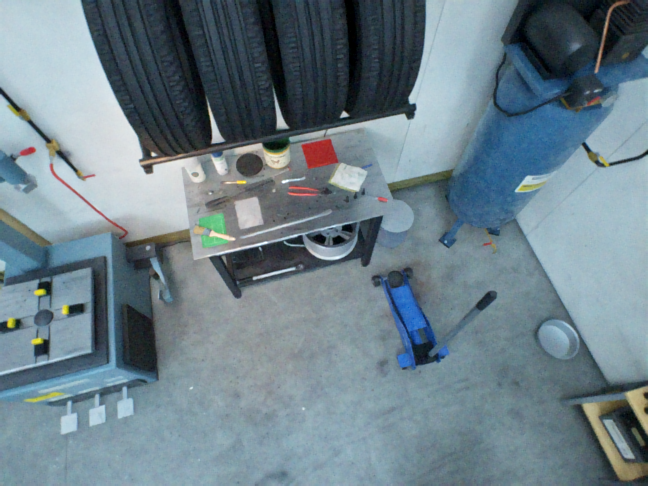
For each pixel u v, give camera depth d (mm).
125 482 2265
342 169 2182
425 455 2326
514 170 2031
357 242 2725
